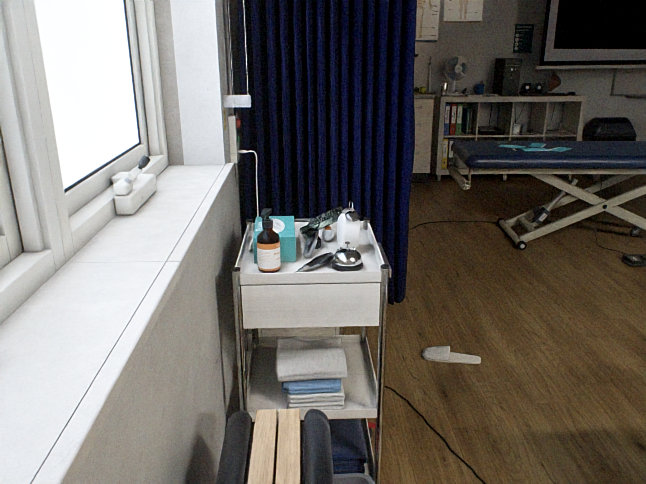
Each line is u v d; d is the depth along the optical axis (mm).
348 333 2912
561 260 3871
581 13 5498
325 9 1981
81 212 1104
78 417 567
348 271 1517
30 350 691
